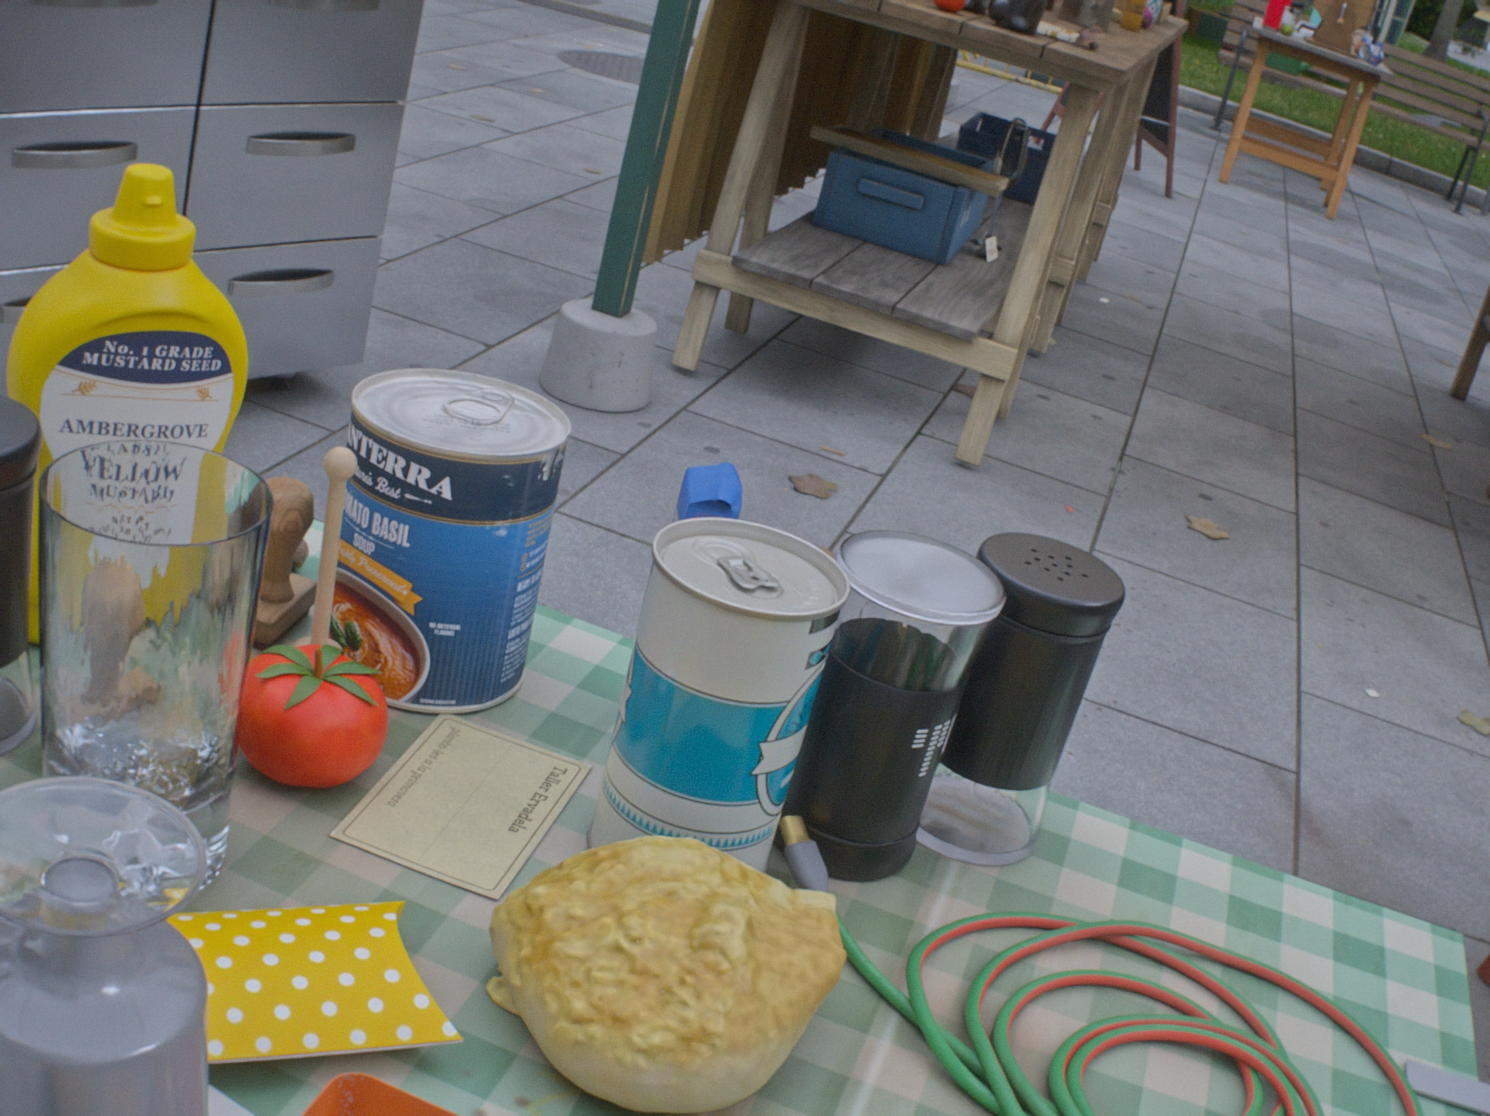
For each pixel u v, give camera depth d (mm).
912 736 597
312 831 571
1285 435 3966
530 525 642
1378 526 3511
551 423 664
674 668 550
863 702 592
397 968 485
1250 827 2197
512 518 632
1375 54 7256
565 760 651
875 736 595
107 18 2094
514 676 679
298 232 2528
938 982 579
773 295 3198
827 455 3080
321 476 2501
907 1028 552
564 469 2741
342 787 599
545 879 515
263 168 2419
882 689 587
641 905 496
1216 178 7703
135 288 577
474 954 535
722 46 3122
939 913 617
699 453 2941
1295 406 4245
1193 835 2145
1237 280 5554
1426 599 3172
